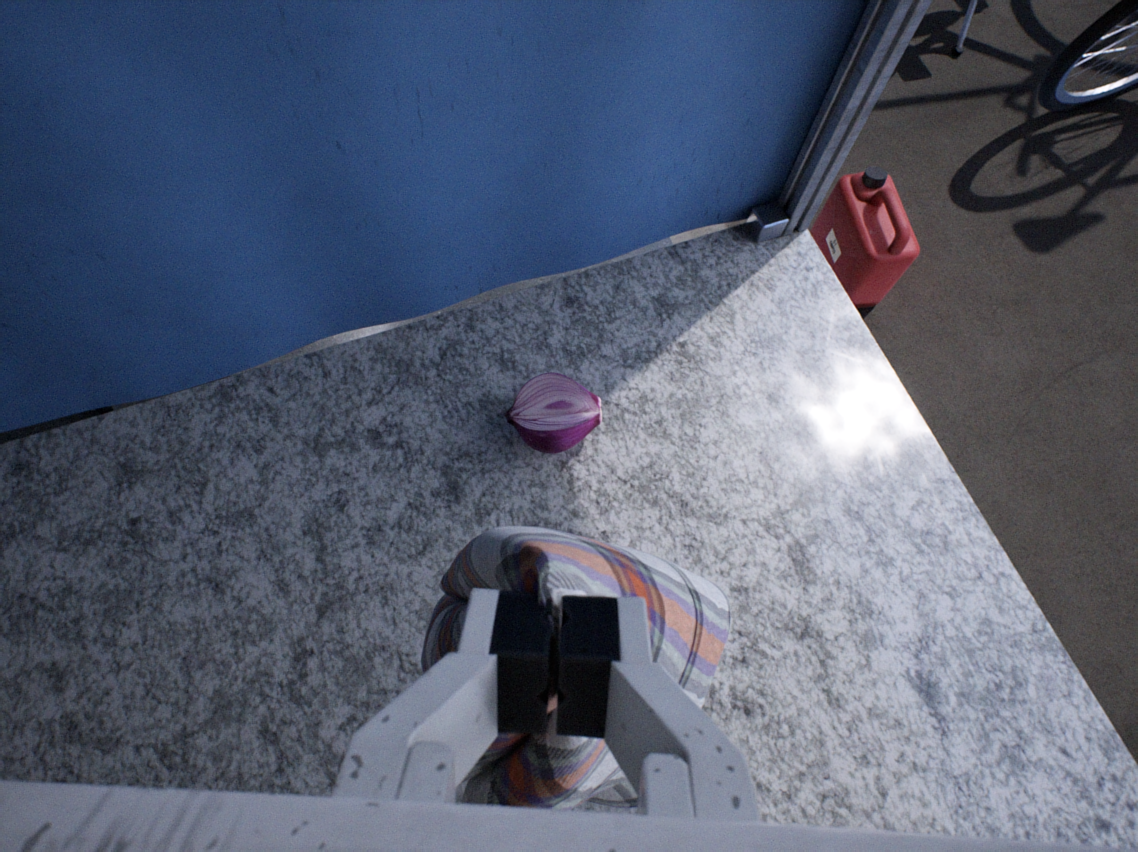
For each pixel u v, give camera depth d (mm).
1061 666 582
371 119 469
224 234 516
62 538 602
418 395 660
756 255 729
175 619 579
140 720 550
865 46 552
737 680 571
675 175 645
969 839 78
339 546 605
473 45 452
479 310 697
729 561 608
